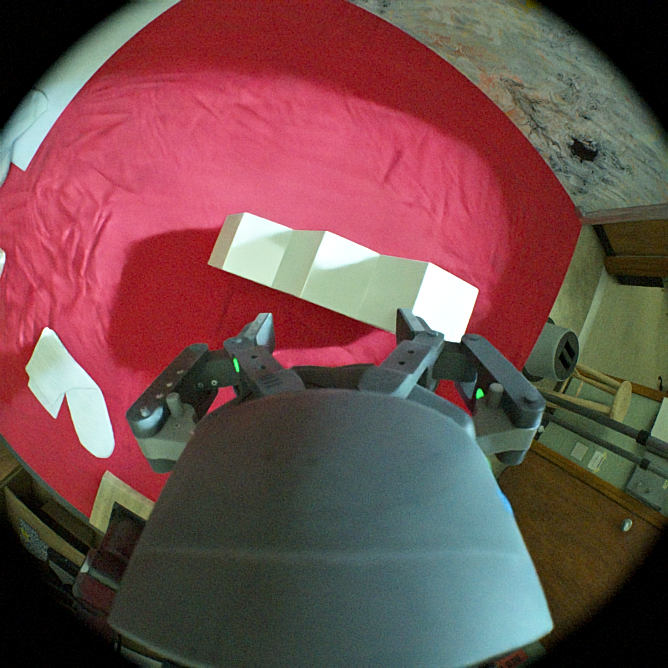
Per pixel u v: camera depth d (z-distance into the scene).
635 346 1.857
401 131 0.334
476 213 0.372
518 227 0.391
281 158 0.310
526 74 0.252
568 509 0.967
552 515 1.028
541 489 1.199
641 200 0.259
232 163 0.299
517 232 0.391
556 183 0.403
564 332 1.031
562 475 1.136
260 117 0.296
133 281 0.294
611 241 1.400
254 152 0.303
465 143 0.354
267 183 0.312
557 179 0.403
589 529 0.777
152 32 0.219
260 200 0.314
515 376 0.091
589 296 1.530
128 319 0.298
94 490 0.307
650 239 1.031
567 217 0.417
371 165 0.333
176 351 0.316
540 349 1.104
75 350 0.284
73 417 0.288
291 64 0.288
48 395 0.265
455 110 0.344
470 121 0.351
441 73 0.330
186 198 0.294
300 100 0.301
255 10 0.252
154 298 0.303
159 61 0.242
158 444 0.080
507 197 0.380
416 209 0.353
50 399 0.266
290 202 0.321
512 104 0.331
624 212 0.306
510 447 0.080
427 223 0.358
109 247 0.280
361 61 0.305
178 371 0.104
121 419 0.309
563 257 0.423
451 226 0.366
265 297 0.330
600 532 0.708
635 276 1.403
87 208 0.263
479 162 0.363
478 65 0.298
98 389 0.290
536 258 0.406
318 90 0.303
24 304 0.252
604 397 1.151
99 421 0.298
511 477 1.434
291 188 0.319
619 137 0.210
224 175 0.300
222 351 0.133
